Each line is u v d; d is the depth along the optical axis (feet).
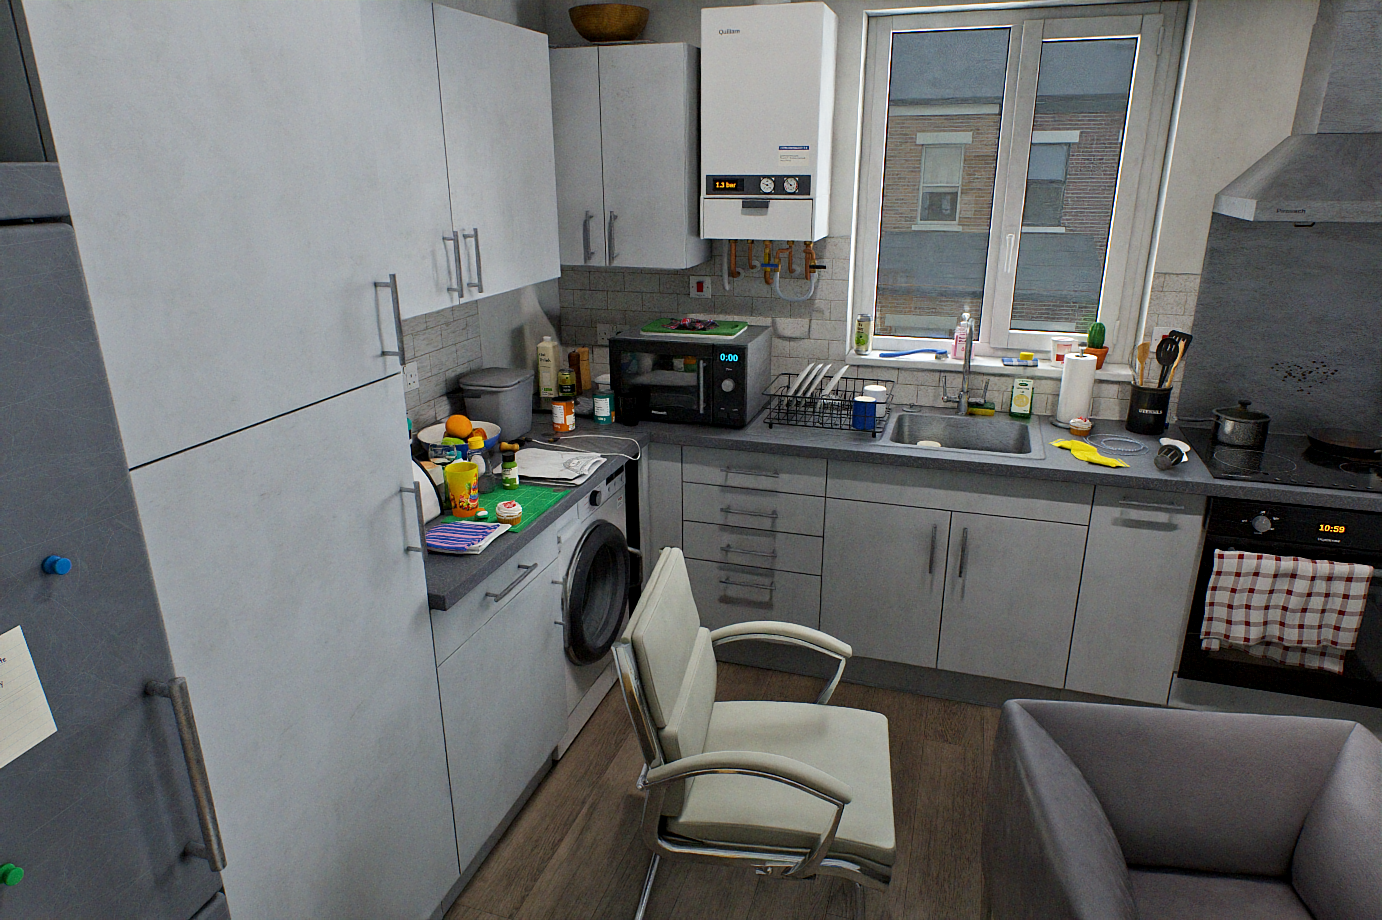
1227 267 9.206
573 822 8.119
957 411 10.250
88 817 3.629
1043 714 5.776
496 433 8.911
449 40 7.060
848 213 10.265
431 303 7.167
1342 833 5.061
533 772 7.964
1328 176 7.672
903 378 10.633
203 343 4.104
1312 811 5.359
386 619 5.651
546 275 9.024
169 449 3.983
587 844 7.857
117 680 3.697
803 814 5.991
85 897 3.651
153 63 3.726
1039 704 5.835
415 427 8.882
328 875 5.341
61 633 3.442
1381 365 9.052
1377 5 7.626
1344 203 7.466
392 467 5.560
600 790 8.530
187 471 4.087
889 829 5.951
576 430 9.733
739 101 9.303
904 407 10.453
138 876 3.889
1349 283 8.917
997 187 10.056
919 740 9.240
